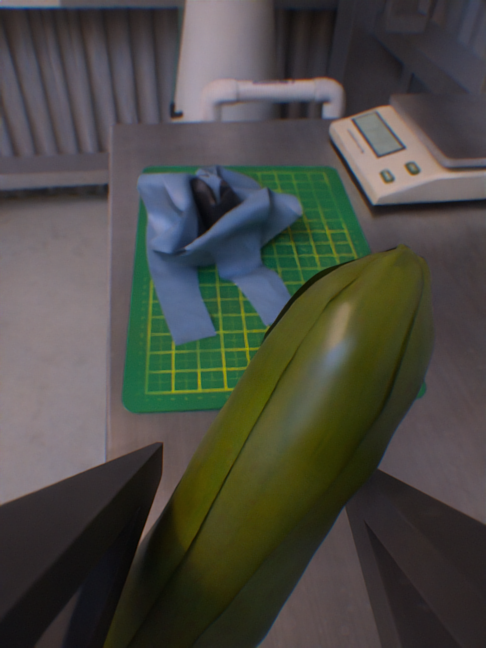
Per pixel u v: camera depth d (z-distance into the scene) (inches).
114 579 3.86
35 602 2.51
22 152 85.61
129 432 18.38
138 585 4.31
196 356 20.86
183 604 4.10
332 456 3.81
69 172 82.45
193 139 33.99
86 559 3.18
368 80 69.43
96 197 91.70
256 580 4.02
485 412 19.83
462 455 18.45
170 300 22.86
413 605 3.84
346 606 14.76
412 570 3.45
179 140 33.79
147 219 27.24
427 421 19.40
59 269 77.71
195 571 4.07
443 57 52.98
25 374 63.72
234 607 4.08
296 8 71.29
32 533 2.95
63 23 73.37
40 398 61.38
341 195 29.94
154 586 4.19
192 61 57.12
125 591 4.43
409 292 3.81
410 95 33.71
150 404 19.12
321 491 3.90
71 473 54.95
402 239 27.44
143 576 4.30
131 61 77.84
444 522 3.55
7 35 72.69
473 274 25.71
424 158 29.55
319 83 49.71
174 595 4.12
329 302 3.90
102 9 72.40
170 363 20.53
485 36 53.62
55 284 75.36
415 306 3.82
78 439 57.85
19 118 80.72
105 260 79.75
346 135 33.09
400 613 3.78
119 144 33.00
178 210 23.49
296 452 3.79
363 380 3.69
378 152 30.92
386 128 32.37
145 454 4.56
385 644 3.85
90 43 75.87
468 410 19.85
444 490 17.46
